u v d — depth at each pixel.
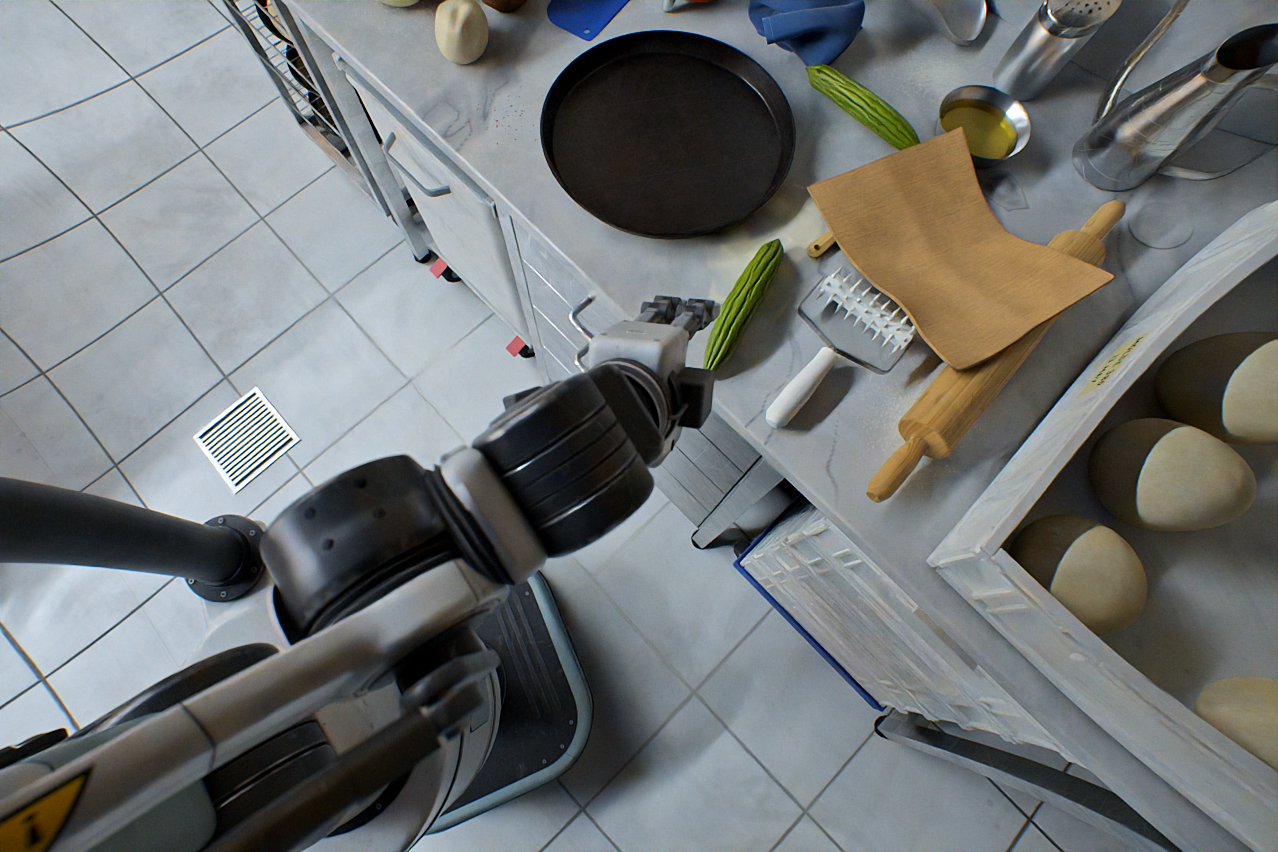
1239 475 0.624
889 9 0.917
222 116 1.960
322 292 1.776
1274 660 0.646
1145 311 0.747
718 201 0.812
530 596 1.341
